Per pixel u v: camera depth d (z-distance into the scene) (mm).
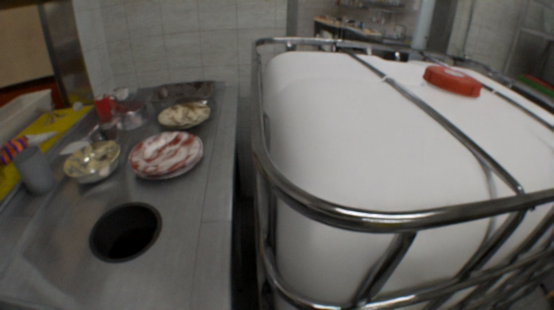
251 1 1136
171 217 606
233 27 1207
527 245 352
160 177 700
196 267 477
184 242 546
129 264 483
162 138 849
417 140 389
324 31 6319
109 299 409
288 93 602
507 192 327
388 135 399
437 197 315
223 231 558
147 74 1290
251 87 472
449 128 424
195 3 1106
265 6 1159
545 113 614
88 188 674
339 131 409
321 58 848
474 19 1229
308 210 223
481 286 461
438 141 391
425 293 353
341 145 377
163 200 654
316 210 219
